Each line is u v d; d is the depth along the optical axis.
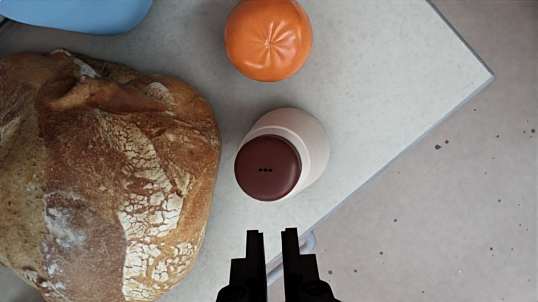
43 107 0.404
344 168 0.459
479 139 1.273
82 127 0.393
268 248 0.476
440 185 1.296
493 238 1.293
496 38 1.244
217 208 0.478
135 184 0.395
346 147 0.457
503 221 1.286
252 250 0.254
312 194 0.465
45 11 0.348
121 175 0.392
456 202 1.296
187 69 0.468
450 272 1.315
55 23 0.368
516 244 1.288
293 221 0.470
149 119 0.405
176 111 0.423
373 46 0.446
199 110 0.438
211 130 0.436
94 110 0.398
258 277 0.238
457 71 0.439
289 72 0.412
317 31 0.450
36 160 0.390
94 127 0.394
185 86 0.446
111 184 0.390
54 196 0.387
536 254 1.284
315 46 0.452
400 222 1.318
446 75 0.441
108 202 0.392
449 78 0.441
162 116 0.411
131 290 0.424
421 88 0.444
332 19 0.448
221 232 0.480
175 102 0.430
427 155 1.293
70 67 0.424
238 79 0.463
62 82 0.413
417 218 1.312
